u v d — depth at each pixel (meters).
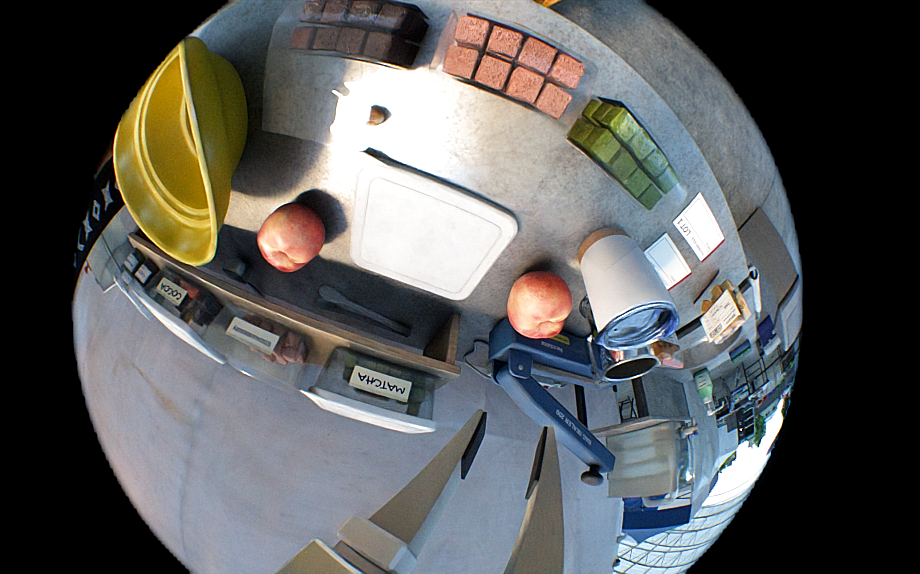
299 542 0.269
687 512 0.871
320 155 0.204
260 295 0.457
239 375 0.425
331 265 0.349
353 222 0.259
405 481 0.440
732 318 0.156
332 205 0.257
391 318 0.448
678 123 0.097
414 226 0.252
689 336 0.328
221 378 0.397
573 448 0.291
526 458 0.566
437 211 0.232
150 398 0.260
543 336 0.272
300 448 0.388
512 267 0.293
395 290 0.374
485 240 0.251
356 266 0.342
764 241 0.351
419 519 0.059
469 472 0.488
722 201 0.123
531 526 0.052
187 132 0.142
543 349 0.330
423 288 0.337
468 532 0.388
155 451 0.200
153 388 0.277
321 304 0.417
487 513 0.433
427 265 0.298
